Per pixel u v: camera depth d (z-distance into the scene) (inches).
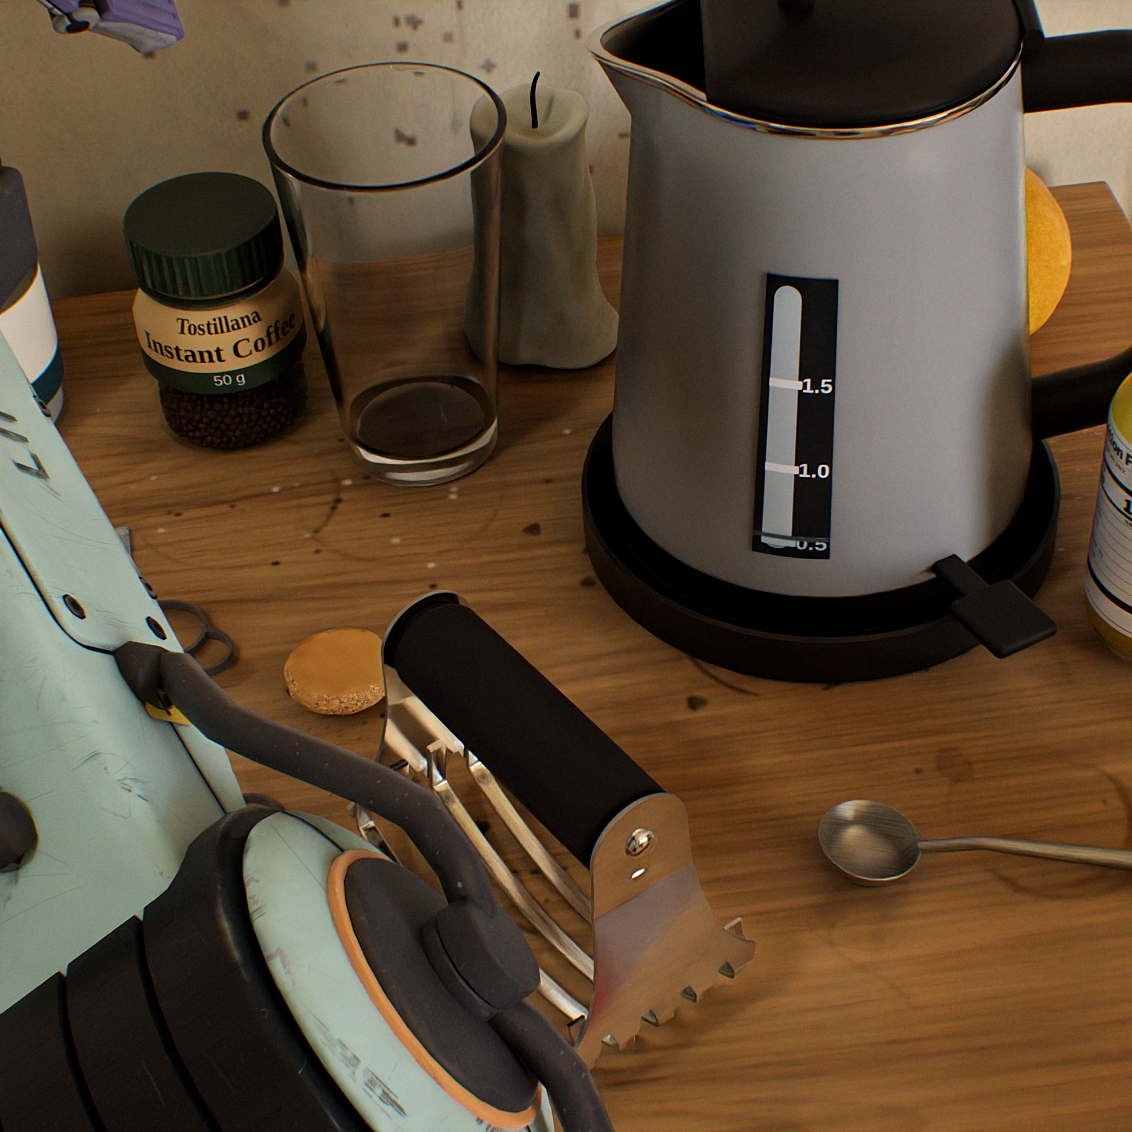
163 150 38.19
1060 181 41.14
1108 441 29.11
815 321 27.83
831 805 29.37
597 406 35.94
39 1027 10.55
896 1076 26.18
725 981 27.31
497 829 29.32
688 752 30.19
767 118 26.53
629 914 24.74
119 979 10.41
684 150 27.54
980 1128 25.60
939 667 31.18
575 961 27.44
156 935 10.45
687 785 29.74
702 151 27.29
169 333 33.81
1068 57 27.90
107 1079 10.18
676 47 29.50
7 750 11.14
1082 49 27.91
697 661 31.49
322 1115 9.87
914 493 29.60
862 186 26.73
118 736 11.17
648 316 29.58
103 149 38.02
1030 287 34.74
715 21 27.79
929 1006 26.90
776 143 26.60
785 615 30.80
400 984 10.45
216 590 33.06
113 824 10.85
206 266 32.96
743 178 27.06
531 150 33.81
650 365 29.92
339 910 10.60
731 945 25.97
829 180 26.70
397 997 10.40
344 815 29.62
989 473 30.26
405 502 34.37
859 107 26.19
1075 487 33.92
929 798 29.38
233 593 32.99
